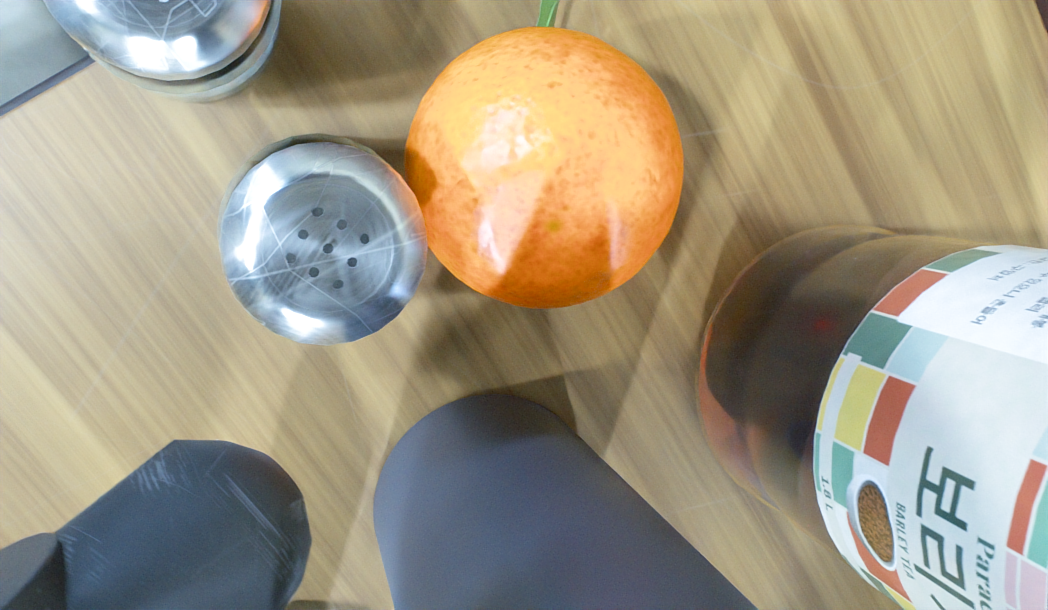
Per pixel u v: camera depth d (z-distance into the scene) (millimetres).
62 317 243
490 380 277
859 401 210
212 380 256
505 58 196
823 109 291
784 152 290
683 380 294
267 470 108
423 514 219
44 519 250
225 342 255
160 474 102
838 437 215
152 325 249
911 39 295
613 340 286
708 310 293
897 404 198
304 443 266
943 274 215
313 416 265
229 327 254
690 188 284
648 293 286
